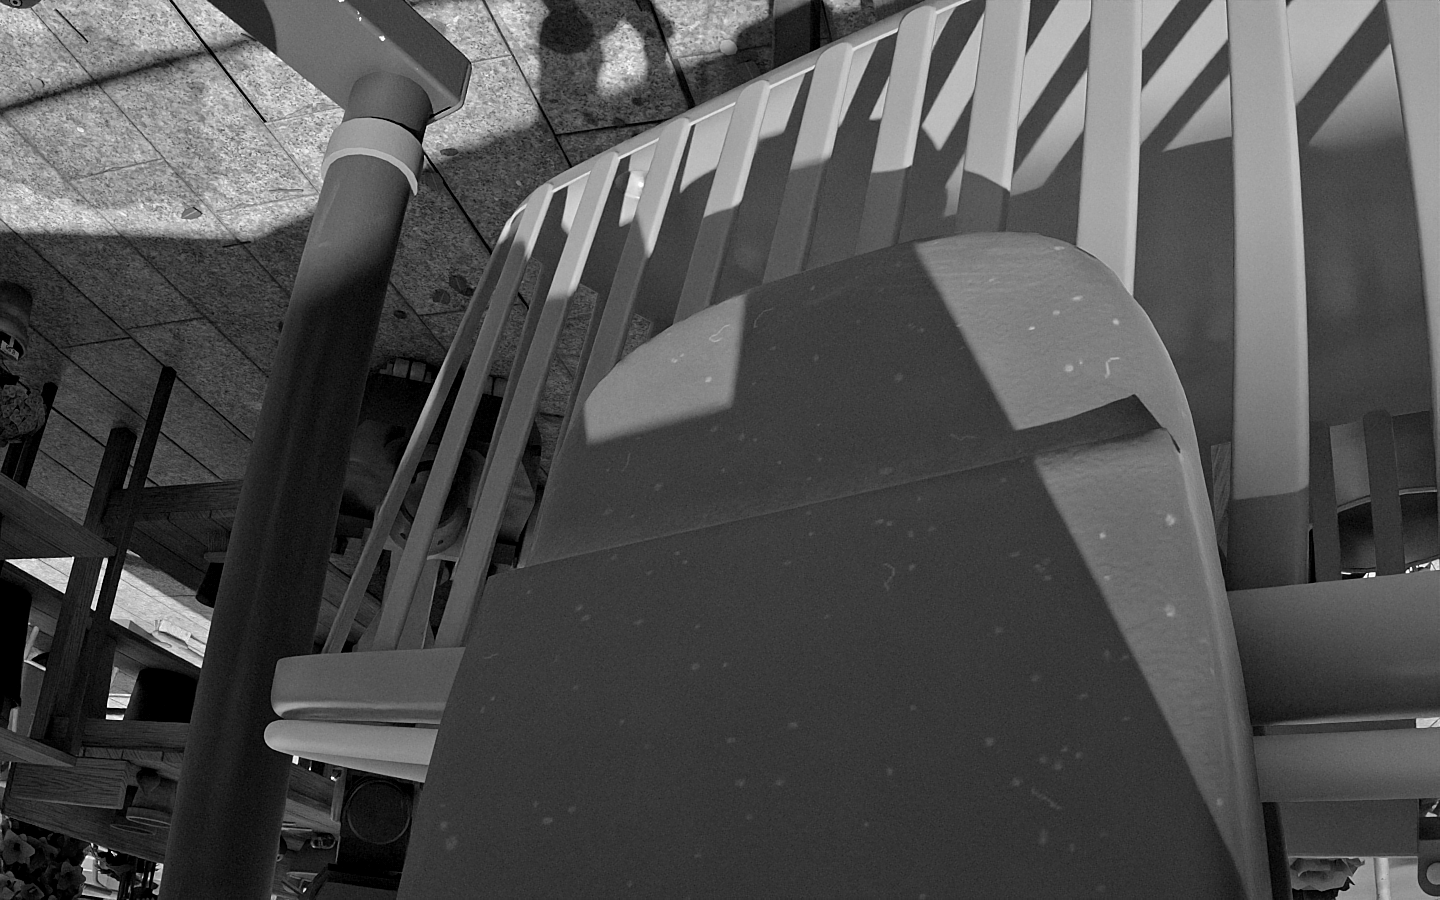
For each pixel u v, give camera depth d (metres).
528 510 2.572
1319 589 0.054
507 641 0.064
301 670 0.123
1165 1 0.112
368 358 0.396
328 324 0.384
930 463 0.059
